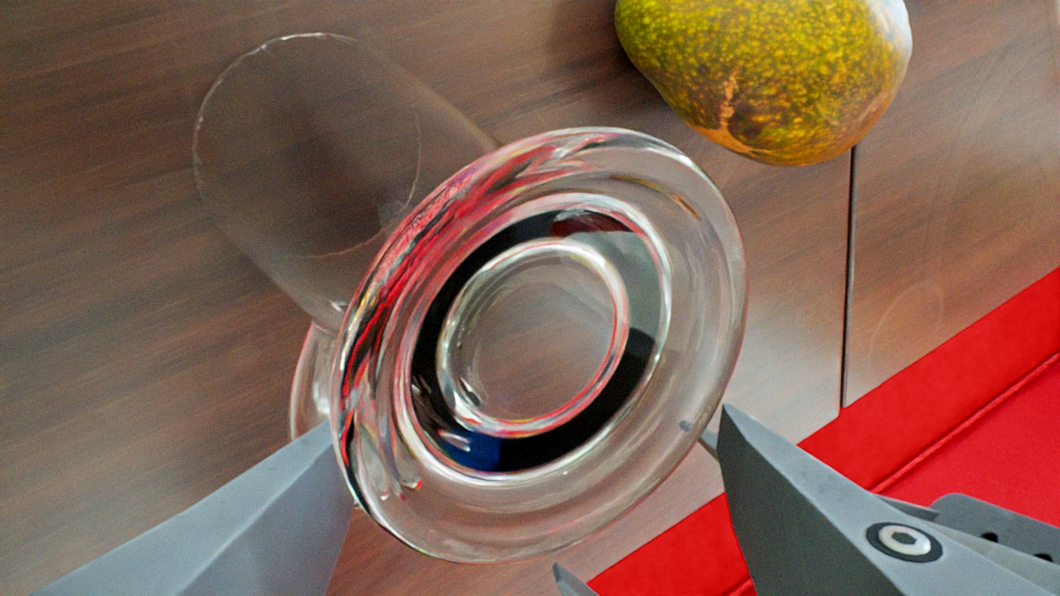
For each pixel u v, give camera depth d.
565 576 0.138
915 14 0.330
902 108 0.352
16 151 0.179
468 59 0.229
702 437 0.136
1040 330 1.356
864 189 0.362
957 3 0.342
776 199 0.331
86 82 0.180
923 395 1.217
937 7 0.336
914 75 0.347
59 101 0.179
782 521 0.098
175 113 0.193
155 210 0.200
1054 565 0.125
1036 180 0.449
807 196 0.341
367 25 0.210
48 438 0.209
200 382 0.226
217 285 0.217
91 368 0.208
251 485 0.095
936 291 0.439
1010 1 0.363
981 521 0.159
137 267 0.203
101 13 0.176
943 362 1.209
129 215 0.197
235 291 0.220
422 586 0.312
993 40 0.369
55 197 0.187
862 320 0.409
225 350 0.226
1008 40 0.375
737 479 0.114
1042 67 0.402
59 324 0.199
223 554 0.080
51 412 0.207
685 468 0.377
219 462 0.240
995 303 0.486
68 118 0.181
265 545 0.089
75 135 0.184
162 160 0.196
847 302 0.396
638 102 0.270
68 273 0.195
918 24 0.334
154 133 0.193
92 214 0.193
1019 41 0.381
